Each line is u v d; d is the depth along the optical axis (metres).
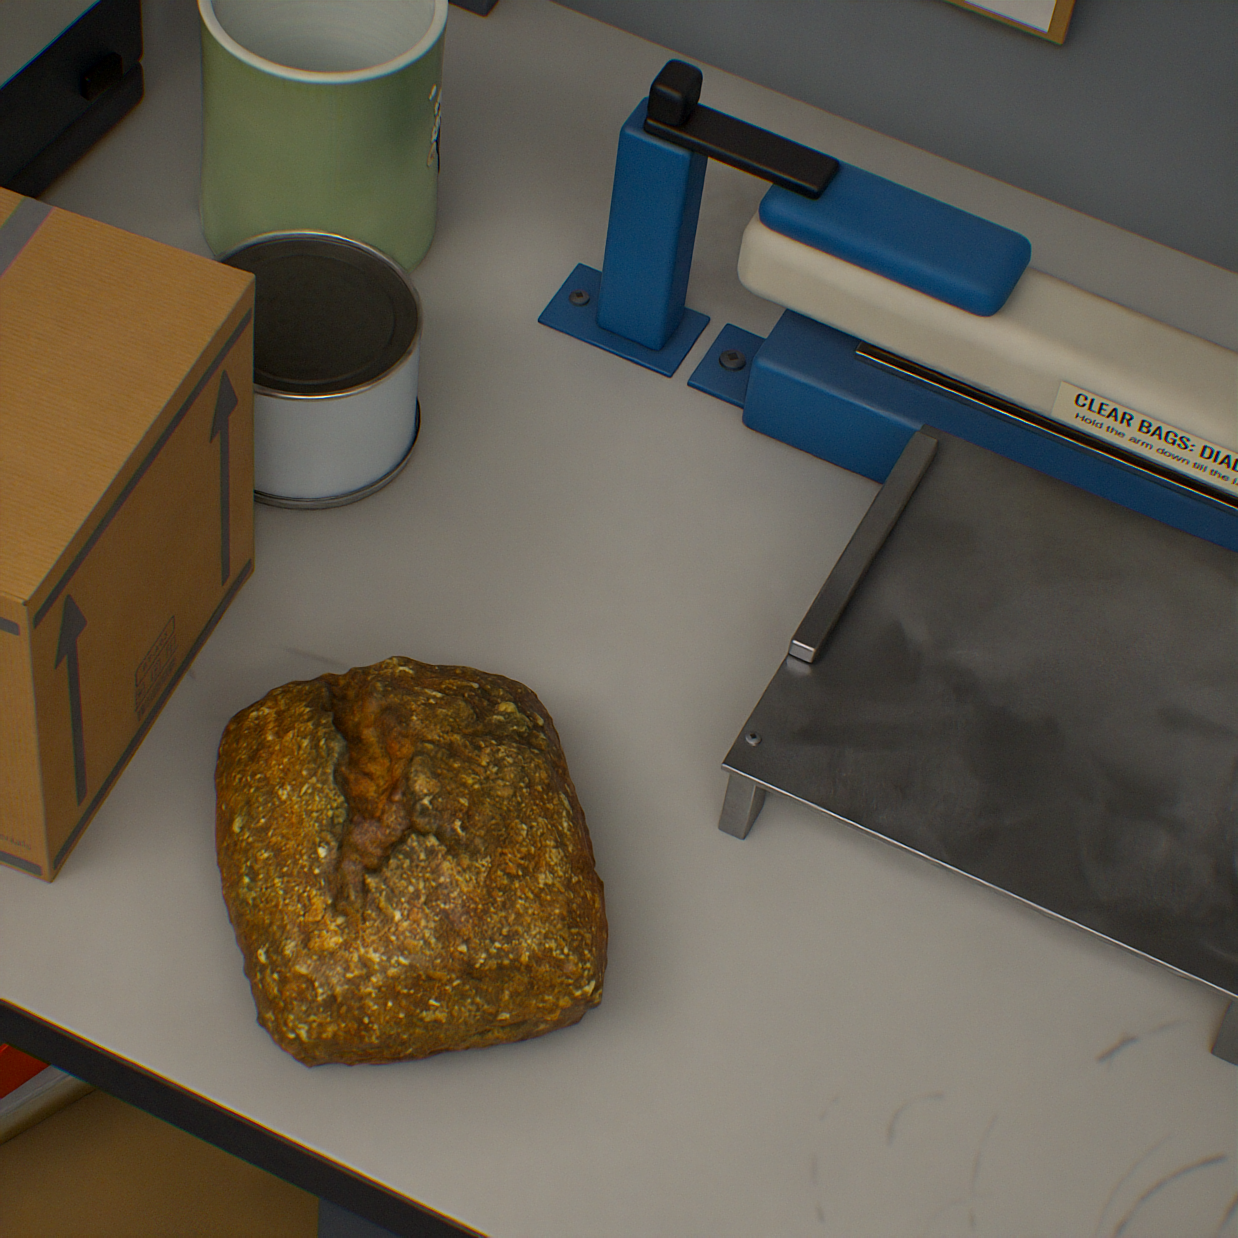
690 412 1.395
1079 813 1.205
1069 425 1.309
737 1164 1.153
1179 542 1.301
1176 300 1.473
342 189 1.362
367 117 1.333
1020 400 1.310
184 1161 1.918
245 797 1.158
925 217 1.305
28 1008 1.165
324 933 1.123
